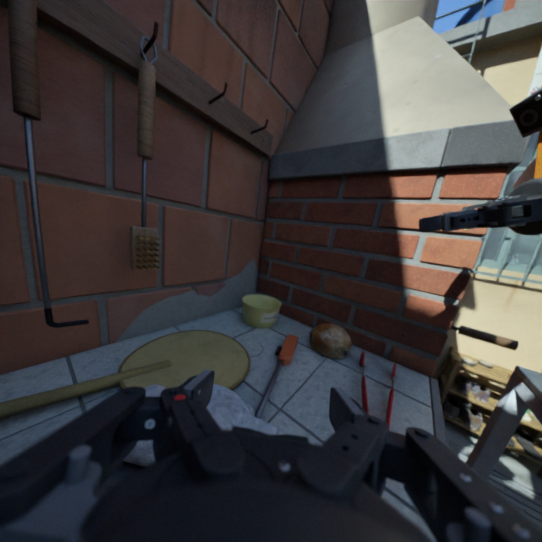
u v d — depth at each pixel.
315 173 0.534
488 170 0.344
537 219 0.201
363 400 0.313
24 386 0.264
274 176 0.618
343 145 0.483
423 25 0.514
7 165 0.245
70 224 0.309
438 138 0.373
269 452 0.064
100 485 0.065
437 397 0.363
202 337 0.447
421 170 0.403
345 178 0.502
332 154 0.501
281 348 0.460
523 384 0.426
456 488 0.056
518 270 1.226
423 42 0.490
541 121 0.232
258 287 0.723
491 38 1.118
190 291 0.520
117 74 0.307
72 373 0.304
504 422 0.464
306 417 0.287
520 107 0.242
